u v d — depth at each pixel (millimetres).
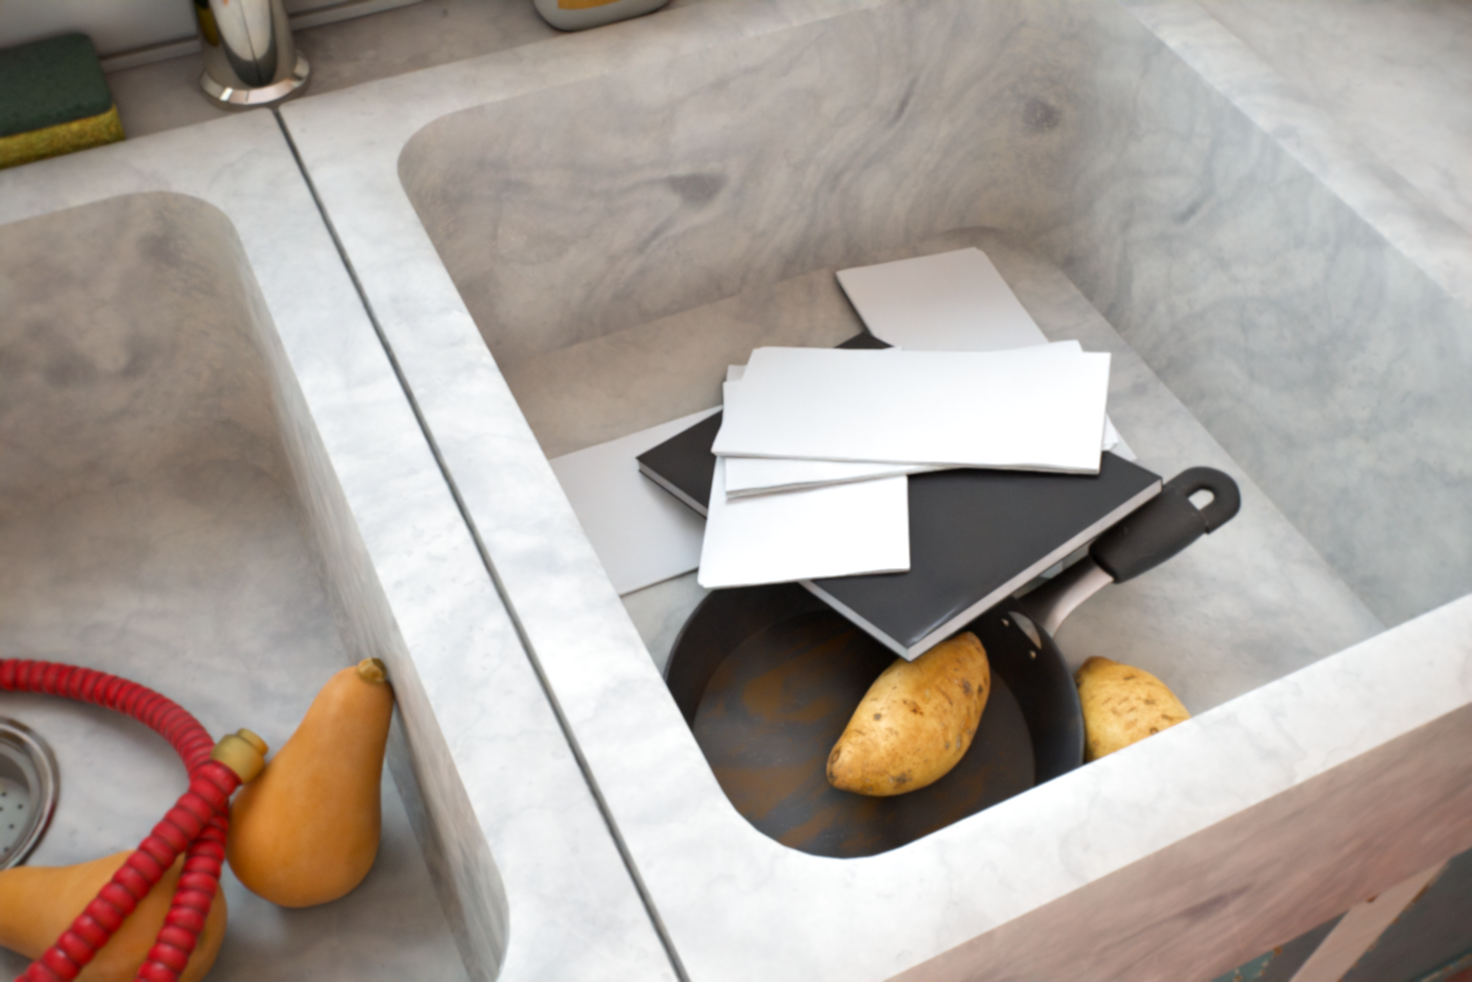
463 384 631
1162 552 728
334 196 707
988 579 696
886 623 684
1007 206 974
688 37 800
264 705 739
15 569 788
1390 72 825
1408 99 809
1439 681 549
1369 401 754
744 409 825
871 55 852
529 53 786
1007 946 499
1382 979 1204
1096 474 746
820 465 781
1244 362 830
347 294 664
